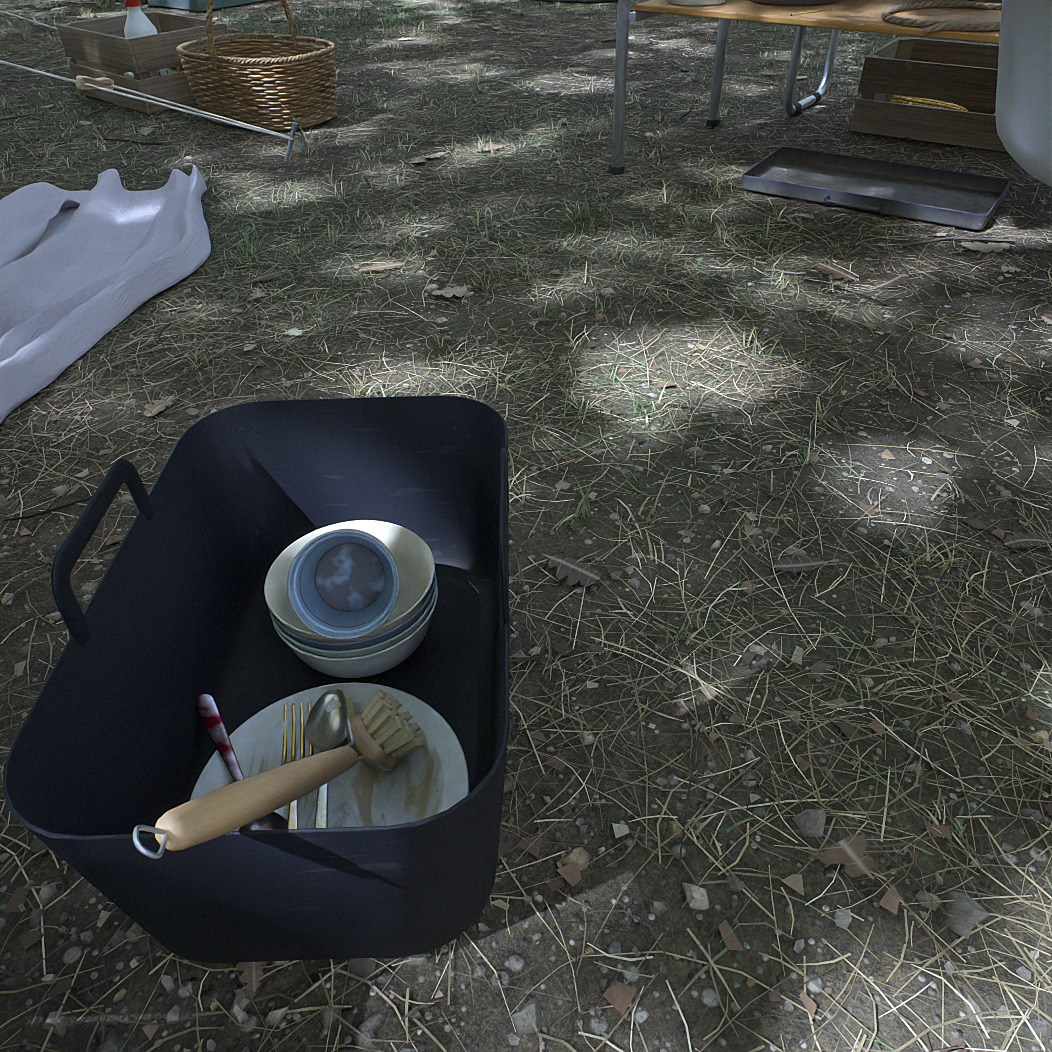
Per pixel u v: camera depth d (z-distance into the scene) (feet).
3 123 7.349
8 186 5.973
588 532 2.873
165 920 1.565
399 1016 1.701
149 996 1.747
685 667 2.400
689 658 2.425
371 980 1.765
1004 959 1.765
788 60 8.736
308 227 5.165
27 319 3.866
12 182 6.040
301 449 2.450
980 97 5.979
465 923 1.744
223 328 4.143
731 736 2.216
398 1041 1.656
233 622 2.441
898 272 4.497
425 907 1.571
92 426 3.465
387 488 2.533
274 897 1.502
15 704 2.343
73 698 1.648
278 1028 1.696
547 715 2.278
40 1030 1.699
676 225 5.111
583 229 5.084
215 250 4.897
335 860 1.401
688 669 2.384
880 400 3.489
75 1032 1.696
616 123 5.654
